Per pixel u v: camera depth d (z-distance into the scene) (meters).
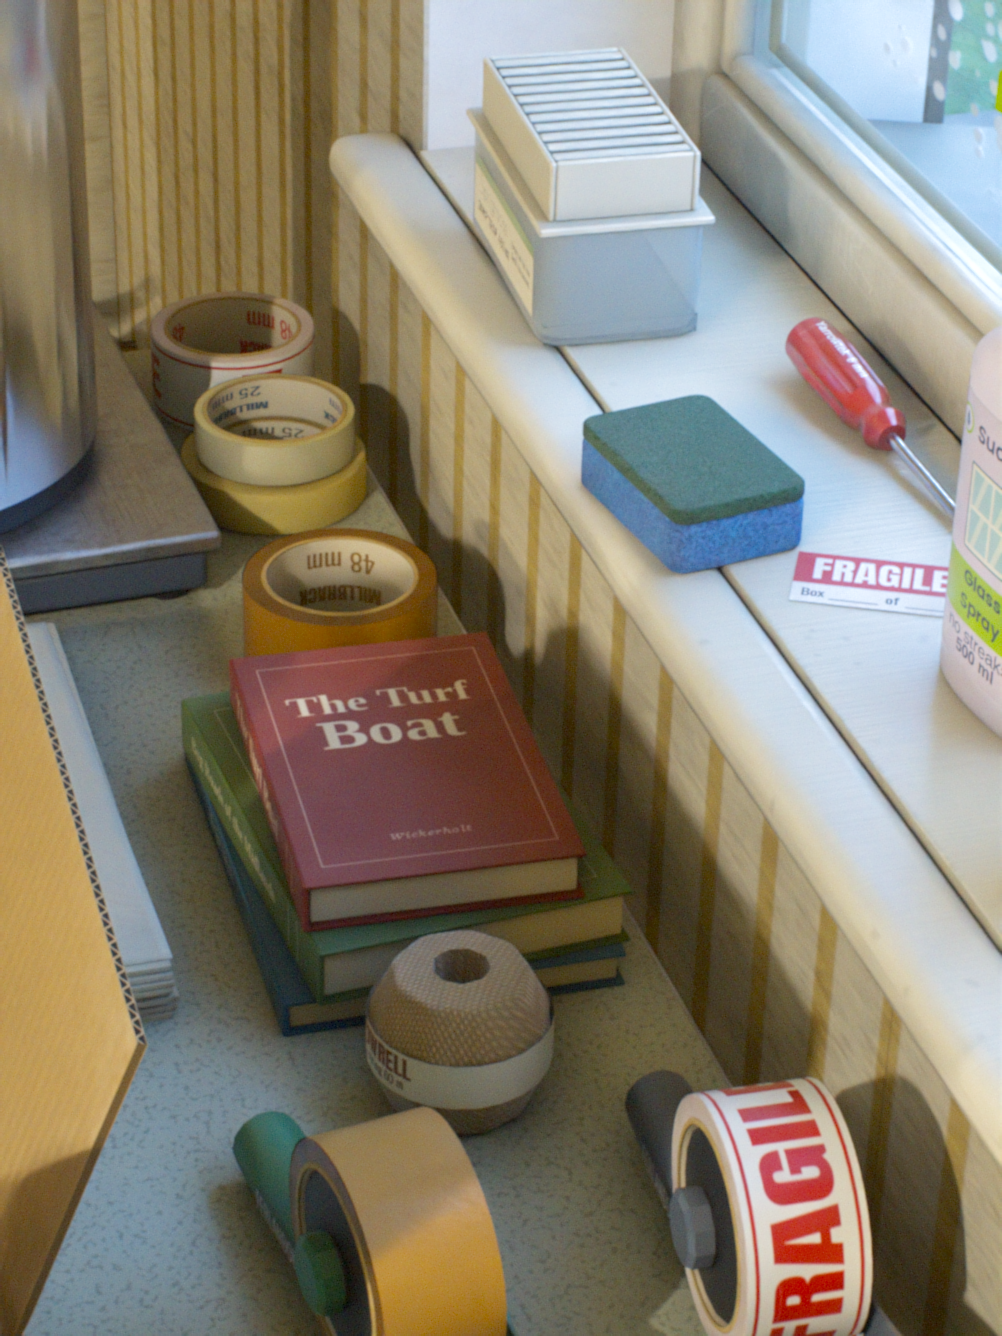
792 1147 1.178
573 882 1.428
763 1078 1.448
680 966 1.539
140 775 1.585
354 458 1.815
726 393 1.529
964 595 1.282
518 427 1.513
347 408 1.811
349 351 1.993
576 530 1.446
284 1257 1.296
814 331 1.522
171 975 1.411
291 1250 1.270
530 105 1.576
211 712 1.550
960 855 1.212
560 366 1.550
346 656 1.550
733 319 1.596
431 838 1.423
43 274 1.644
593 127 1.558
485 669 1.543
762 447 1.415
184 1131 1.360
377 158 1.756
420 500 1.880
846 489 1.451
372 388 1.951
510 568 1.720
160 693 1.649
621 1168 1.346
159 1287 1.280
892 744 1.275
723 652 1.331
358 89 1.881
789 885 1.380
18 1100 1.014
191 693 1.649
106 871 1.468
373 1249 1.142
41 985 1.017
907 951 1.163
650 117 1.566
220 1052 1.405
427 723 1.502
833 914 1.209
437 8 1.727
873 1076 1.317
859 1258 1.173
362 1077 1.393
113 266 2.742
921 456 1.479
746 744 1.282
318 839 1.421
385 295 1.890
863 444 1.488
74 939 0.998
